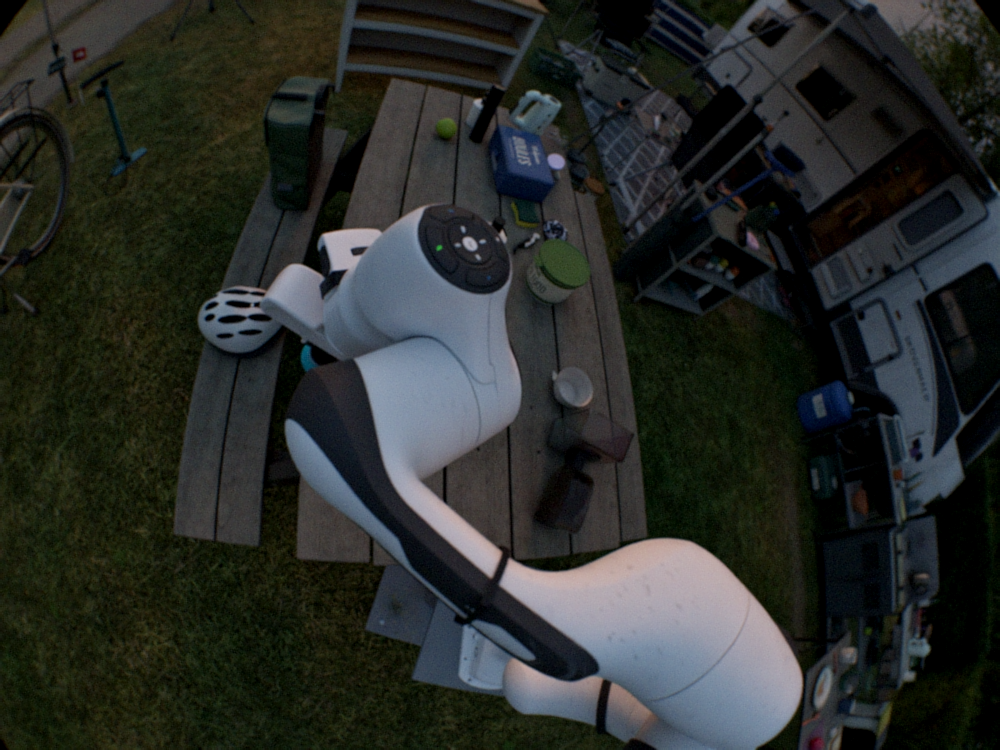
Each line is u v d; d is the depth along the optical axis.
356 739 1.009
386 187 0.959
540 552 0.791
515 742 1.206
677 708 0.173
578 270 0.958
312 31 2.191
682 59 6.768
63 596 0.699
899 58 0.994
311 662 1.071
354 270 0.293
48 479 0.816
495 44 1.964
